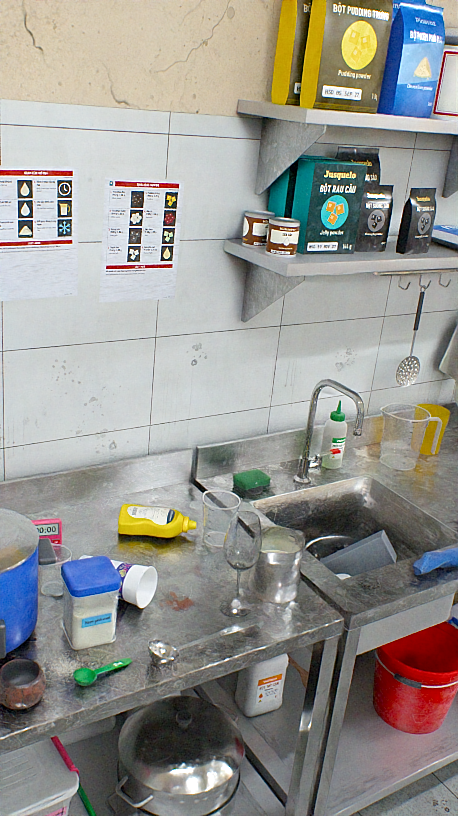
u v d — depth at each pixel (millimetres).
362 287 2384
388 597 1833
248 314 2153
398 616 2052
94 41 1703
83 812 1761
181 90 1850
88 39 1695
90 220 1845
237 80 1916
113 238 1892
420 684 2216
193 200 1969
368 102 1835
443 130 1954
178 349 2112
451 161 2371
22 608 1508
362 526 2467
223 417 2283
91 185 1815
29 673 1462
